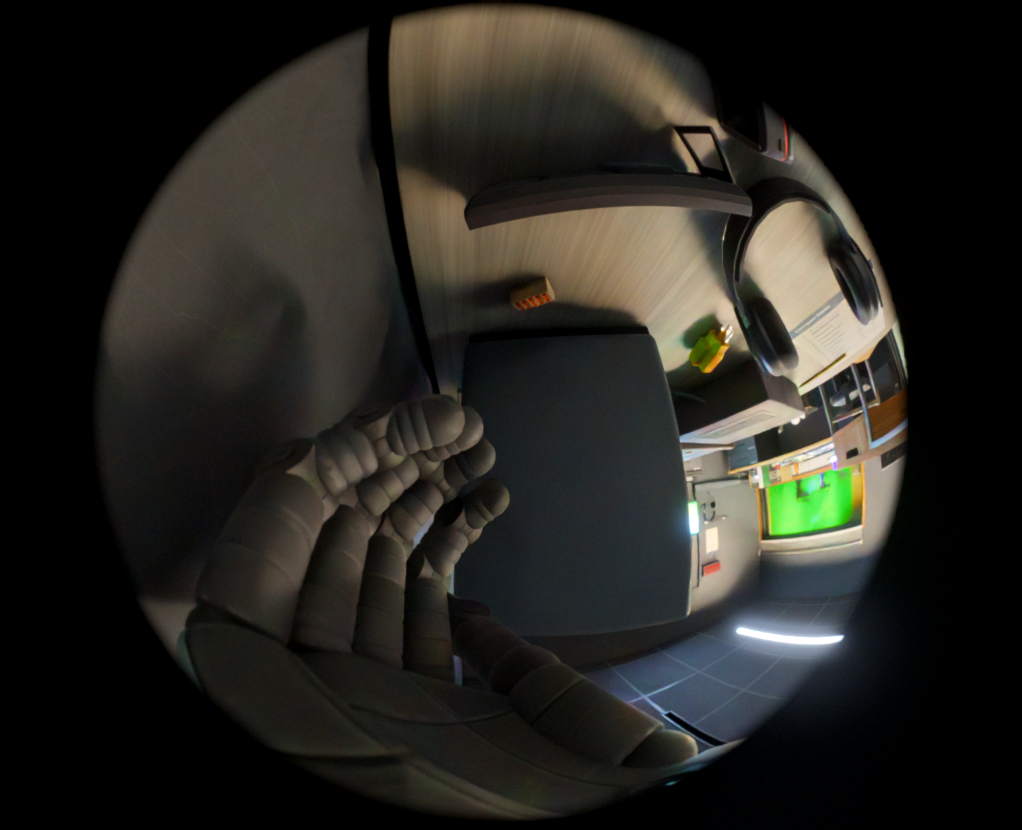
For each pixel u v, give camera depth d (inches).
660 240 6.28
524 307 8.87
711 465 105.82
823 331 7.52
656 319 9.75
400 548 2.85
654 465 8.02
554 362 9.89
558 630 6.65
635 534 7.37
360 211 4.63
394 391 9.04
